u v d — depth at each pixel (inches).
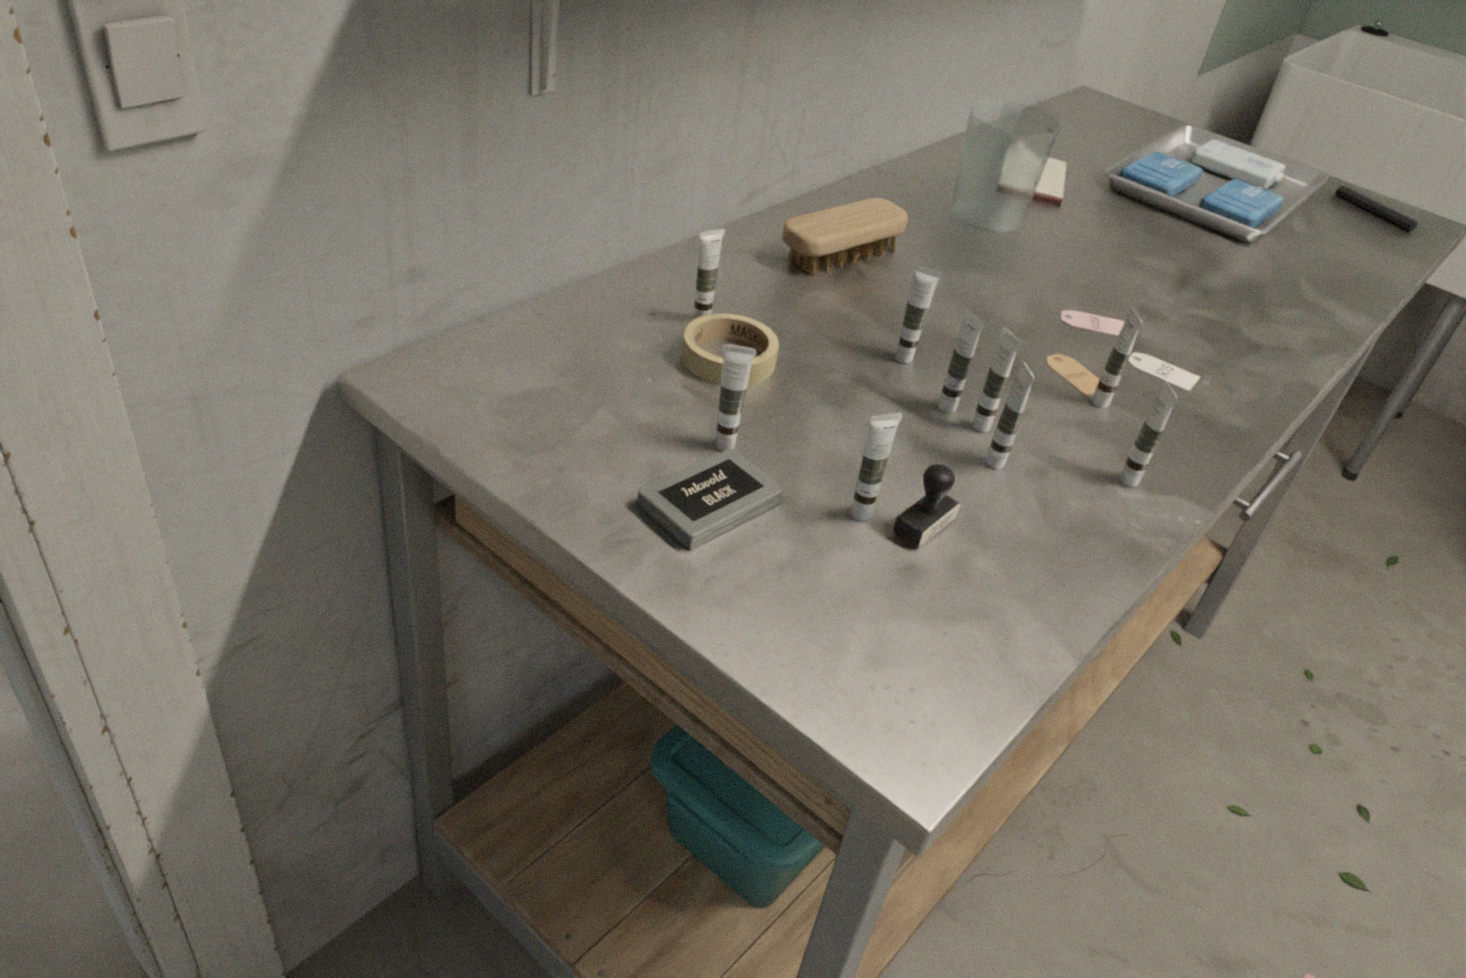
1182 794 73.70
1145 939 64.97
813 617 32.63
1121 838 70.33
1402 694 83.83
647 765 60.69
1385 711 82.19
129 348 33.18
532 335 42.64
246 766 46.70
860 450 39.48
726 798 52.24
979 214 56.96
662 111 45.85
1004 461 39.48
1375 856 71.75
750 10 46.85
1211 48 94.24
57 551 34.24
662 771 52.74
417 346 41.06
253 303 35.64
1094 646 33.21
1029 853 68.58
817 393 42.01
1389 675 85.29
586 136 43.23
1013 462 40.10
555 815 57.53
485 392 39.34
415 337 41.72
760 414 40.44
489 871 54.60
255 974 54.22
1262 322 51.43
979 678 31.57
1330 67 107.05
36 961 56.07
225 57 30.97
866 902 32.57
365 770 53.42
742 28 47.04
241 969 53.10
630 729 62.45
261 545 41.11
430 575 46.23
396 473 41.94
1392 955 66.23
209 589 40.27
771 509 36.28
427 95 36.69
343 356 39.55
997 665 32.06
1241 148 67.80
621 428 38.70
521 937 54.63
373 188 36.92
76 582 35.32
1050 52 71.01
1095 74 78.36
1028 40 67.82
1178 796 73.53
